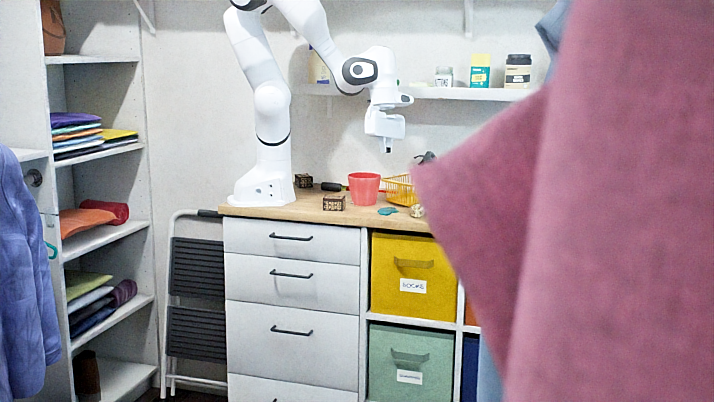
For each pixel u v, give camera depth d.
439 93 2.172
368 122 1.980
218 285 2.608
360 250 2.056
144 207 2.715
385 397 2.144
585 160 0.140
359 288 2.079
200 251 2.623
